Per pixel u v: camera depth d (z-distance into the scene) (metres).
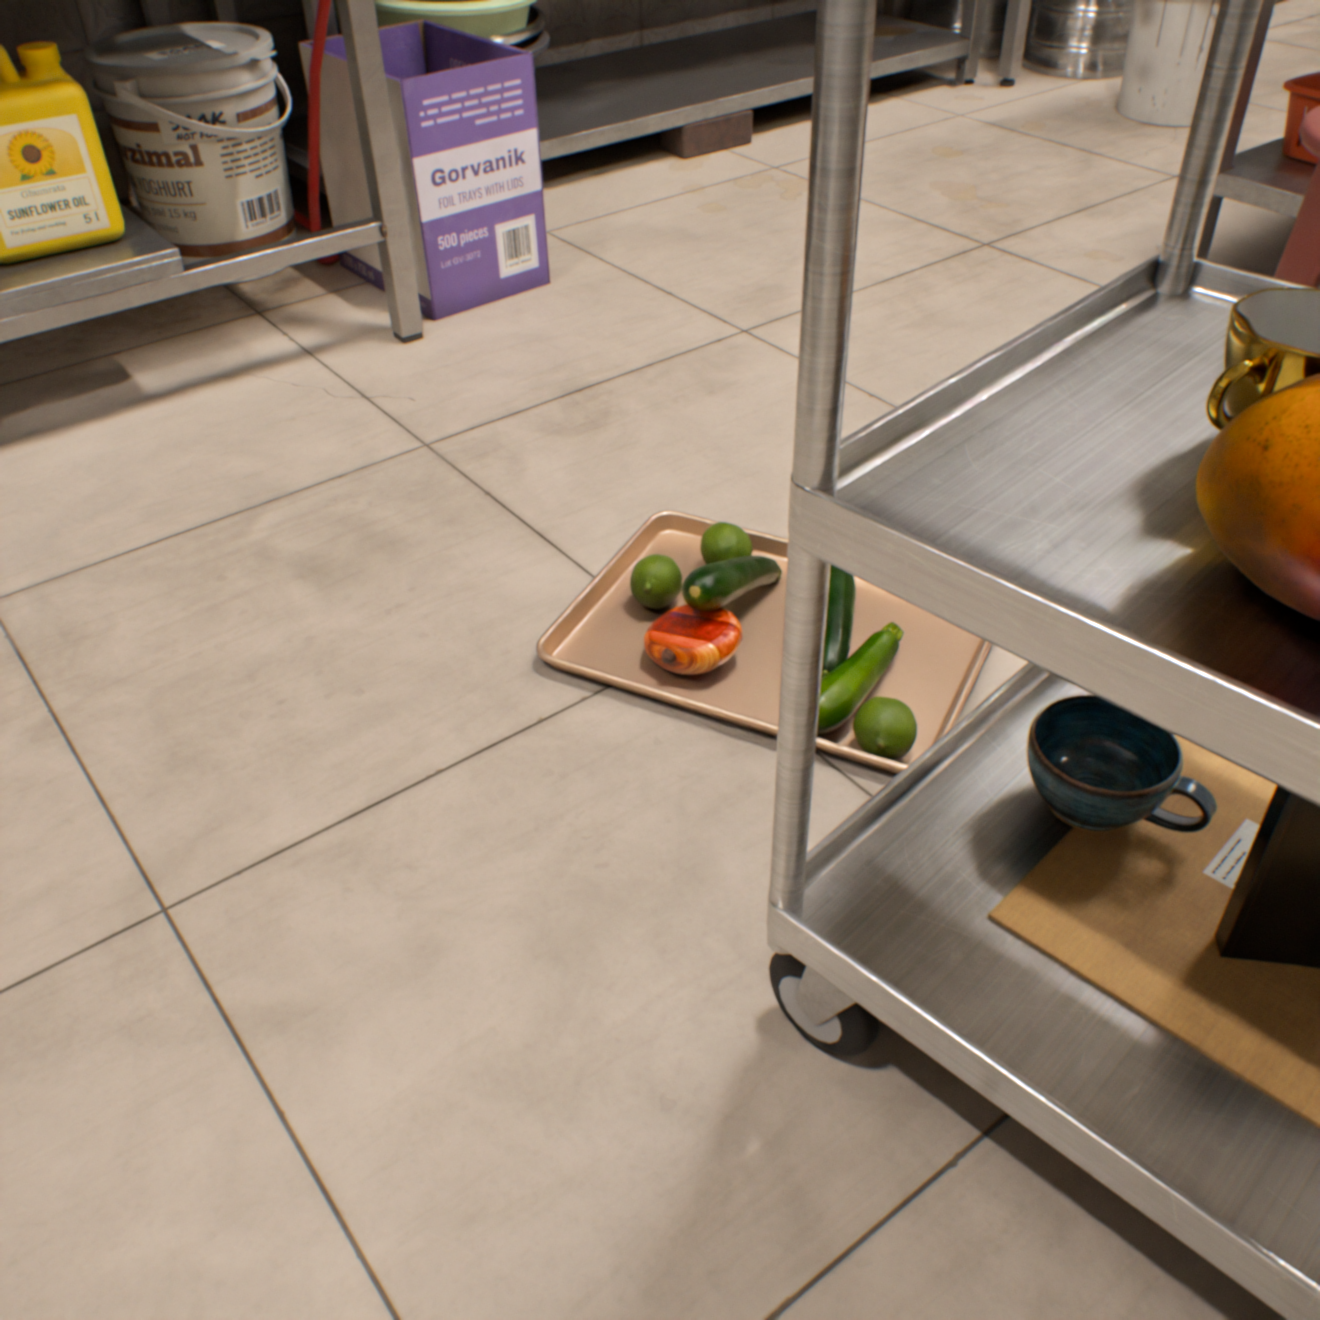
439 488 1.667
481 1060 0.981
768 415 1.809
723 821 1.178
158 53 2.074
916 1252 0.856
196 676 1.364
